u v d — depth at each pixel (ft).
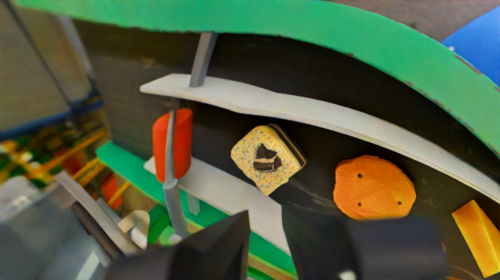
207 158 0.778
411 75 0.372
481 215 0.800
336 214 1.018
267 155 0.634
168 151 0.310
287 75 0.492
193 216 0.889
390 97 0.560
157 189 0.761
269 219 0.912
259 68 0.445
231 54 0.345
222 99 0.382
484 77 0.335
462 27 1.356
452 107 0.421
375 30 0.273
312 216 0.221
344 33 0.280
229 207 0.781
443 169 0.527
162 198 0.778
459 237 1.003
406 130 0.605
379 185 0.787
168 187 0.302
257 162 0.665
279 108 0.447
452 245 1.053
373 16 0.234
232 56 0.356
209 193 0.744
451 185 0.796
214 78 0.402
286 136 0.668
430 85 0.386
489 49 1.542
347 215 1.013
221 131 0.662
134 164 0.621
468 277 1.225
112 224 0.199
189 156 0.574
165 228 0.935
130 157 0.584
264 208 0.907
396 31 0.272
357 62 0.463
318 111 0.494
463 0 0.886
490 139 0.464
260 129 0.565
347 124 0.487
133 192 4.297
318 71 0.489
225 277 0.203
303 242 0.208
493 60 1.677
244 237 0.239
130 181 0.602
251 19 0.171
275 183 0.756
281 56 0.419
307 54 0.428
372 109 0.603
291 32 0.257
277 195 0.961
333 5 0.194
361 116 0.560
